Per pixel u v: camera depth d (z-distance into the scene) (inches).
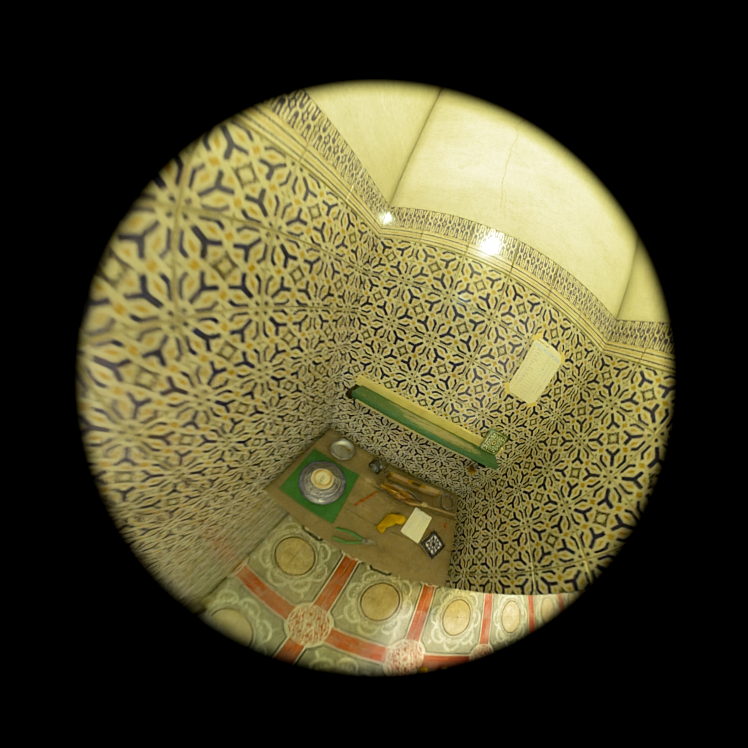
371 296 18.28
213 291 4.57
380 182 8.07
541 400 12.34
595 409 5.56
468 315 14.17
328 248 10.26
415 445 24.30
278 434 16.45
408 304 16.76
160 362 2.92
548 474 8.81
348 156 3.77
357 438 30.17
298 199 4.88
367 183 7.15
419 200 10.18
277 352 11.81
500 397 15.35
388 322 18.79
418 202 10.38
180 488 3.94
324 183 5.02
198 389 5.79
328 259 11.05
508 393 14.60
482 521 13.86
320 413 25.45
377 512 18.64
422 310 16.34
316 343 16.40
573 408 8.98
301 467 21.65
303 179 3.83
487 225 8.61
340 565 20.60
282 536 22.80
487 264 10.78
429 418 20.45
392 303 17.53
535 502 8.17
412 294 16.07
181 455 4.54
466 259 11.63
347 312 18.77
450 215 9.72
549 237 5.23
